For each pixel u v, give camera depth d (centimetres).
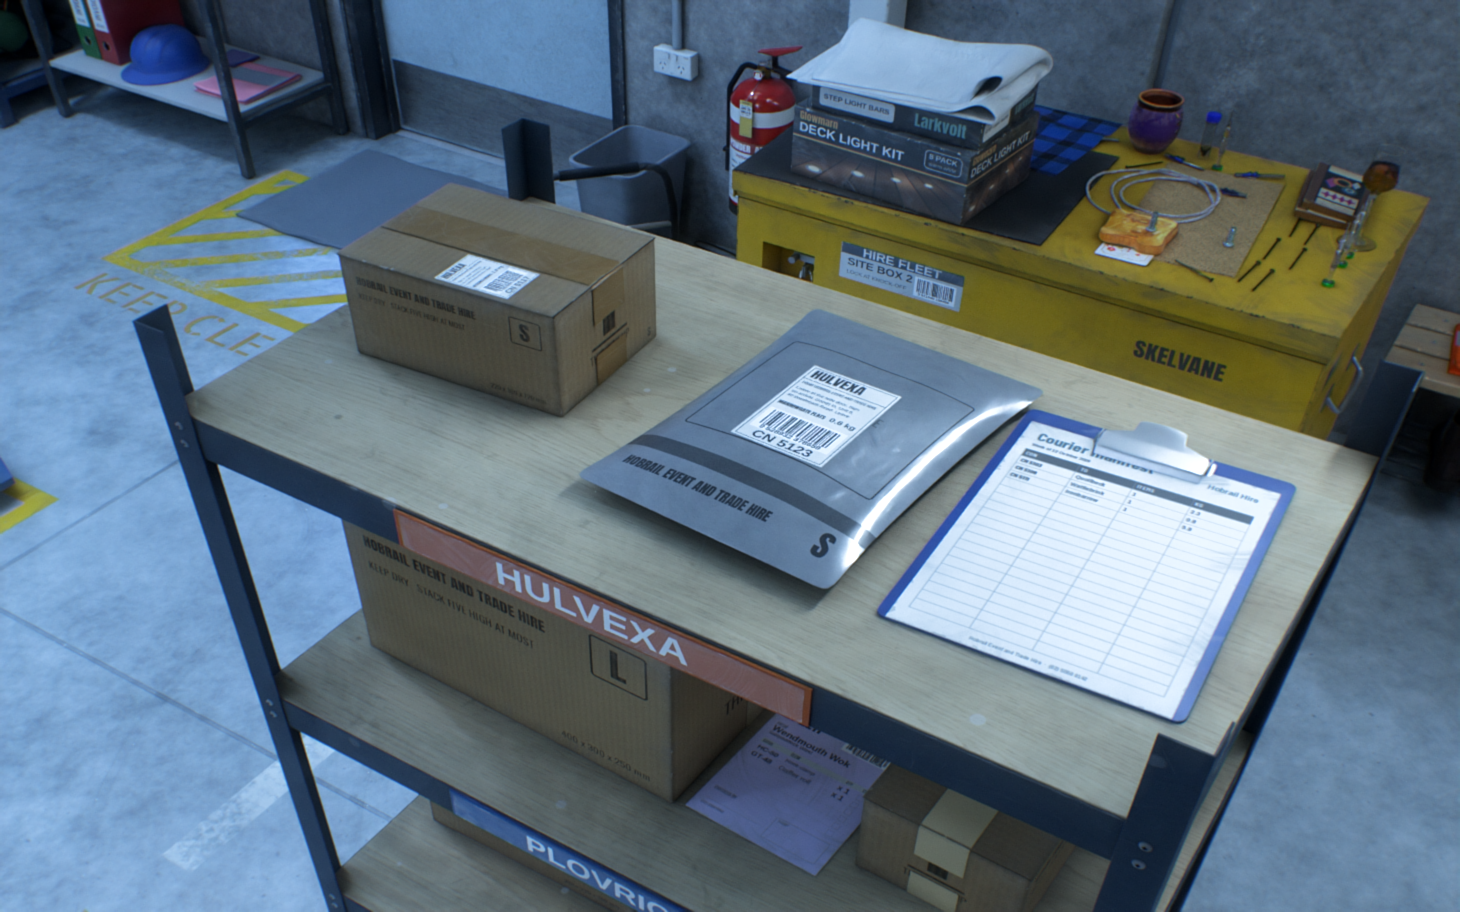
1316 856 254.6
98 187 445.2
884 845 133.2
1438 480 313.6
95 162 458.4
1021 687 102.7
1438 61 291.4
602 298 125.5
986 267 263.3
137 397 358.7
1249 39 308.2
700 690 136.8
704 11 376.6
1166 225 257.7
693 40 383.9
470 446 124.0
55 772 265.8
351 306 131.2
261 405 128.3
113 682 283.5
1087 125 295.7
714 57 383.7
